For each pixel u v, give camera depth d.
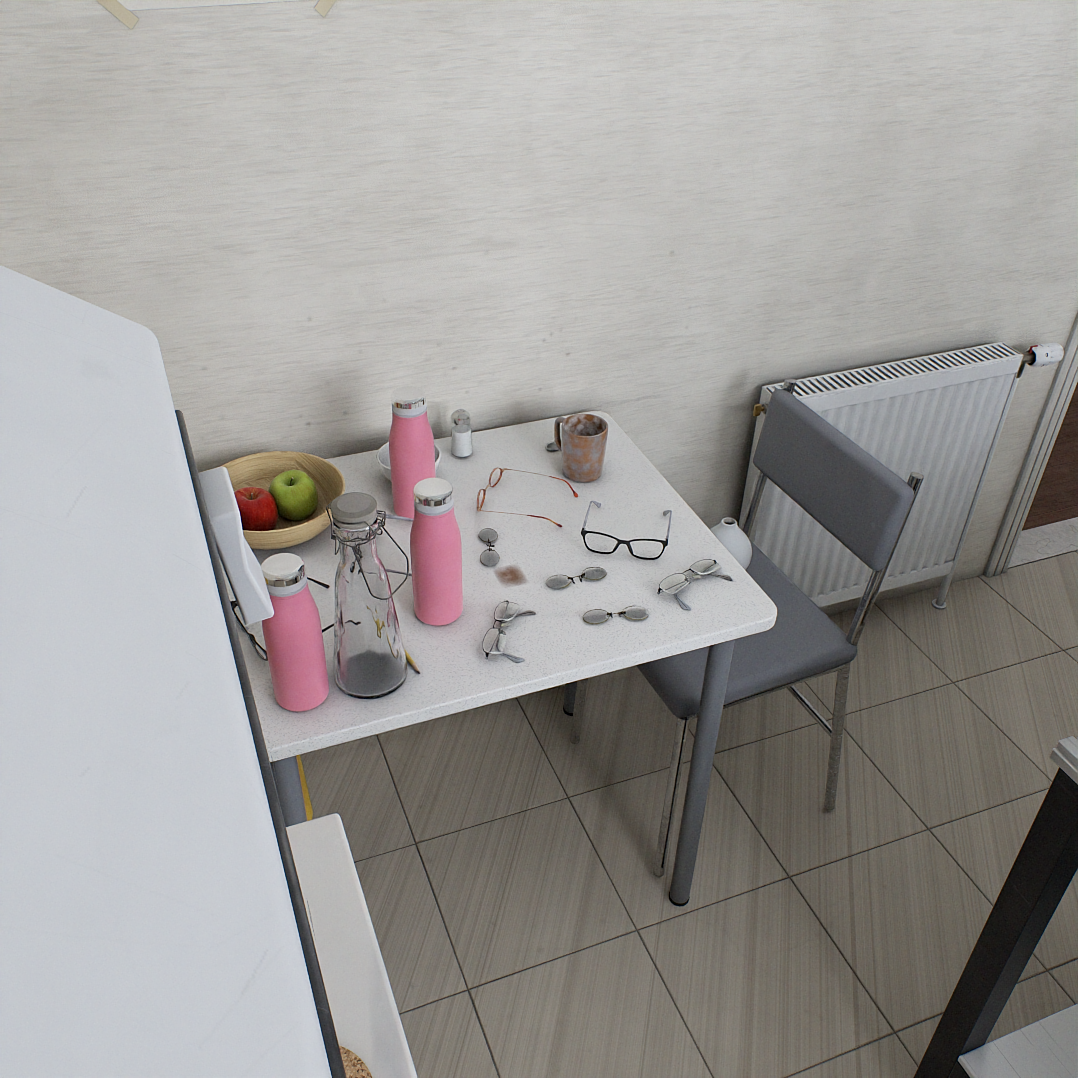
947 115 1.964
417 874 2.065
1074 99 2.051
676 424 2.152
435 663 1.458
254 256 1.640
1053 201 2.182
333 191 1.627
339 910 0.977
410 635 1.503
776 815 2.198
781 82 1.801
